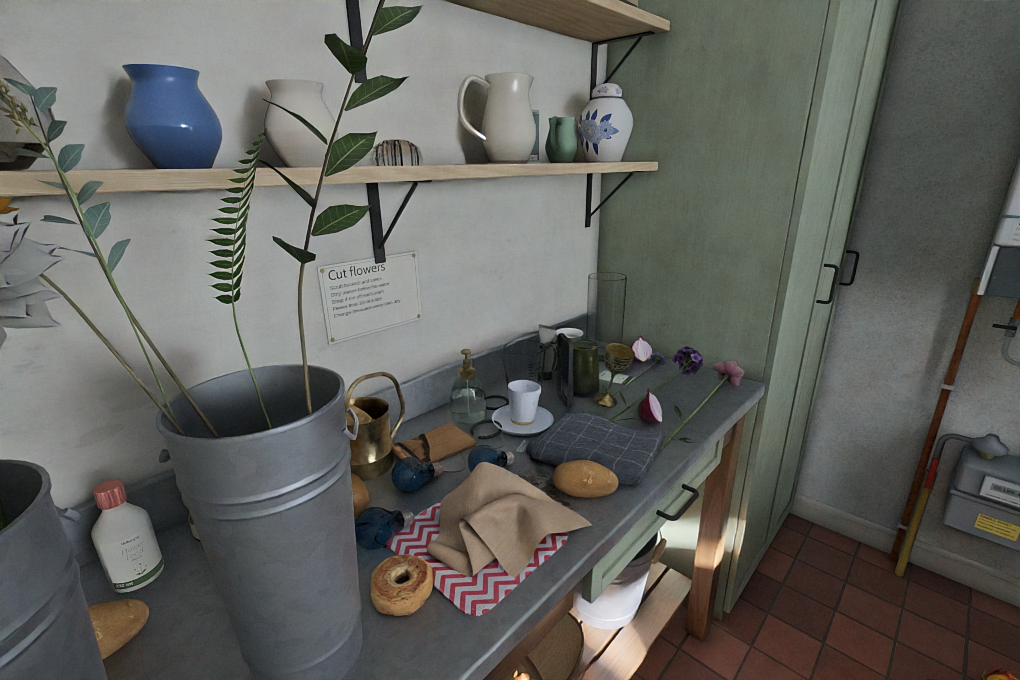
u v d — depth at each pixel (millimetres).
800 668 1461
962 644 1530
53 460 688
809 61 1072
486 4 992
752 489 1435
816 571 1801
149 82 571
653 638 1390
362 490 811
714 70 1202
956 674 1442
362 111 900
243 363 845
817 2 1037
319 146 708
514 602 653
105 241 676
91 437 713
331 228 379
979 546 1688
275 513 441
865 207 1658
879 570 1803
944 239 1544
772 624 1599
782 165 1156
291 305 883
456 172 834
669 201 1363
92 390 702
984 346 1546
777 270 1221
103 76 639
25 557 320
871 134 1542
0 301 225
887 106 1555
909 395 1710
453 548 726
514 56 1136
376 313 1014
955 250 1534
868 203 1649
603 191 1495
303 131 687
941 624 1595
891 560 1843
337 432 480
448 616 634
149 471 777
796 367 1536
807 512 2047
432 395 1155
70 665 357
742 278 1283
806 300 1429
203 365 799
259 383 548
